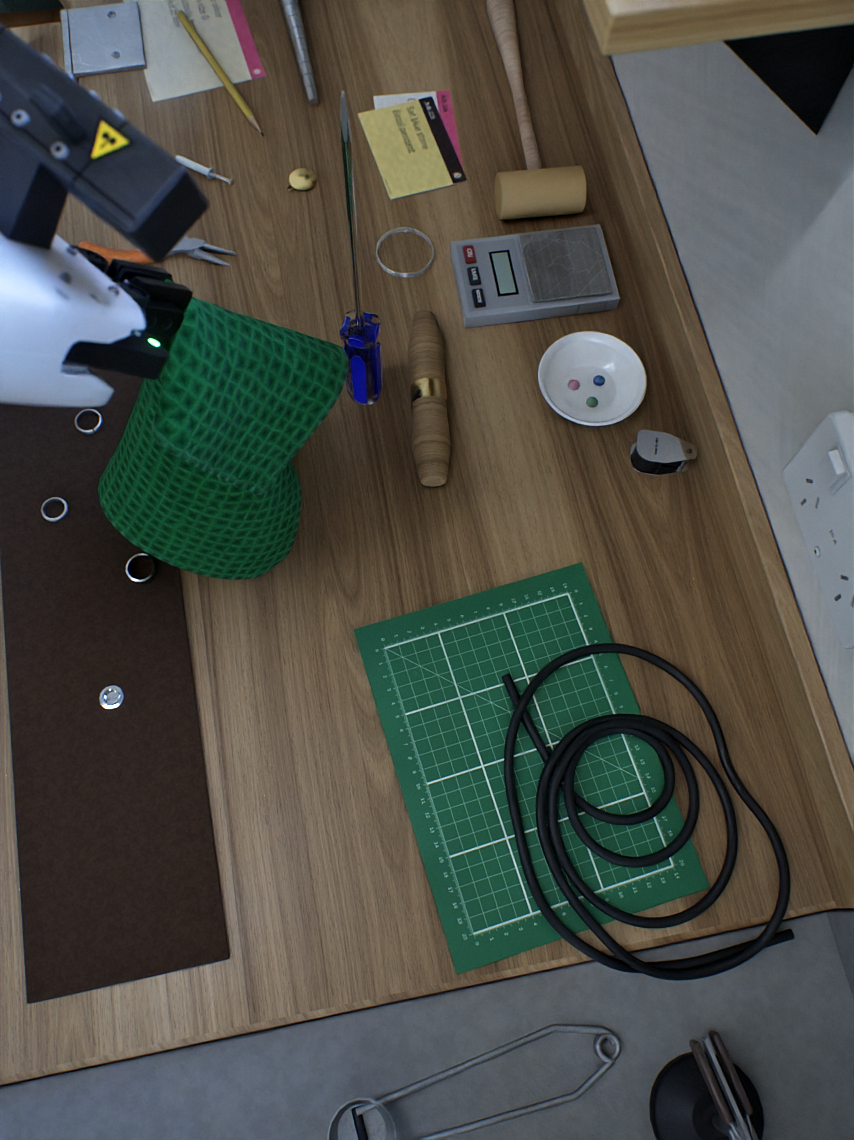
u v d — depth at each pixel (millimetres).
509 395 760
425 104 860
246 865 632
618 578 708
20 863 626
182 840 633
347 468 735
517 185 788
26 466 726
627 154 772
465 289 774
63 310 347
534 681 664
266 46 884
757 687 681
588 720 661
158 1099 601
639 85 761
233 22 893
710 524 725
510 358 772
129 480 603
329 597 698
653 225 747
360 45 887
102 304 366
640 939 621
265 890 627
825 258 539
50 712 661
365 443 743
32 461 727
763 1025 623
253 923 620
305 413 572
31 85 339
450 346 775
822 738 609
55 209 359
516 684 675
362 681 677
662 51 707
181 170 326
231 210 818
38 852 629
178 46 882
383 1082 607
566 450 744
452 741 660
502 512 725
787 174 563
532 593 699
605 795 649
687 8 365
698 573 710
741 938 641
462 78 875
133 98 859
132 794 643
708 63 638
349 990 607
